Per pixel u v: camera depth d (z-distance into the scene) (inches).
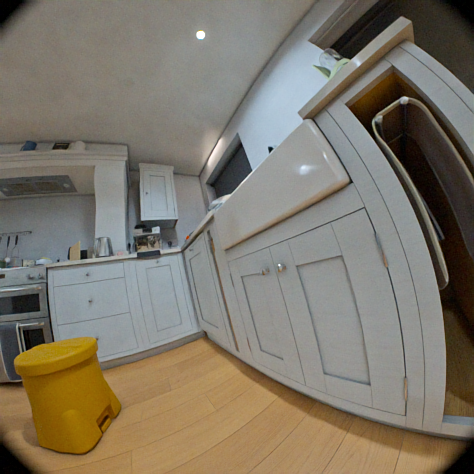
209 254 35.08
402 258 7.79
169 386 24.24
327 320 13.00
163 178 73.39
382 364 8.09
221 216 26.51
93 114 40.68
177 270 53.21
